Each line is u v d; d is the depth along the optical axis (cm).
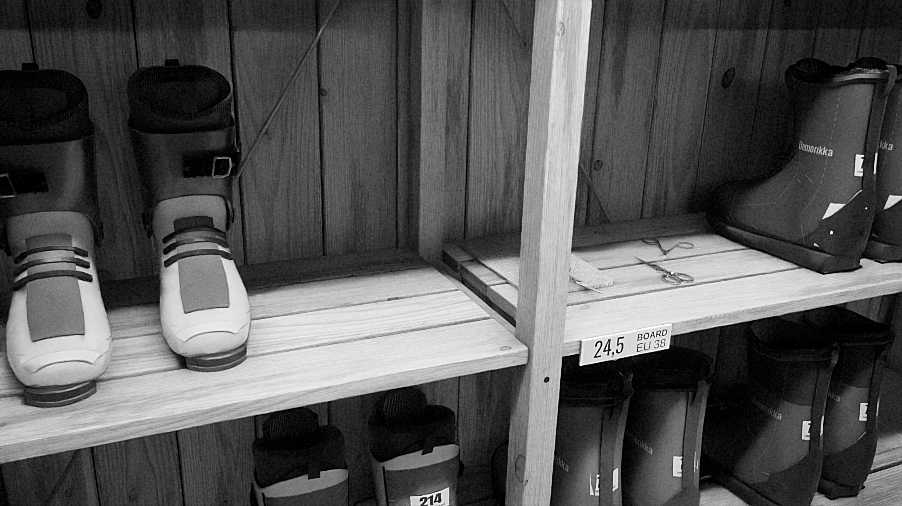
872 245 118.2
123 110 100.3
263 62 105.5
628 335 92.4
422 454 96.0
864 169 107.7
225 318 81.1
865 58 119.6
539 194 81.7
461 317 94.9
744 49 138.3
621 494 110.8
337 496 93.4
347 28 108.7
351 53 110.0
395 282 105.2
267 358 83.4
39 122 74.8
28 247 80.3
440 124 111.3
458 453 100.7
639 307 99.2
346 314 94.8
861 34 148.9
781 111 146.6
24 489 110.8
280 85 107.4
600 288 105.1
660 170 139.3
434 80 108.8
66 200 79.6
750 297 103.4
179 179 84.7
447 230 125.4
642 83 131.7
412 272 108.9
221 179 87.5
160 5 98.3
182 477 120.5
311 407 125.6
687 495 112.5
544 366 88.2
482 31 117.0
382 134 115.8
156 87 80.0
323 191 115.1
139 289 100.5
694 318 96.7
